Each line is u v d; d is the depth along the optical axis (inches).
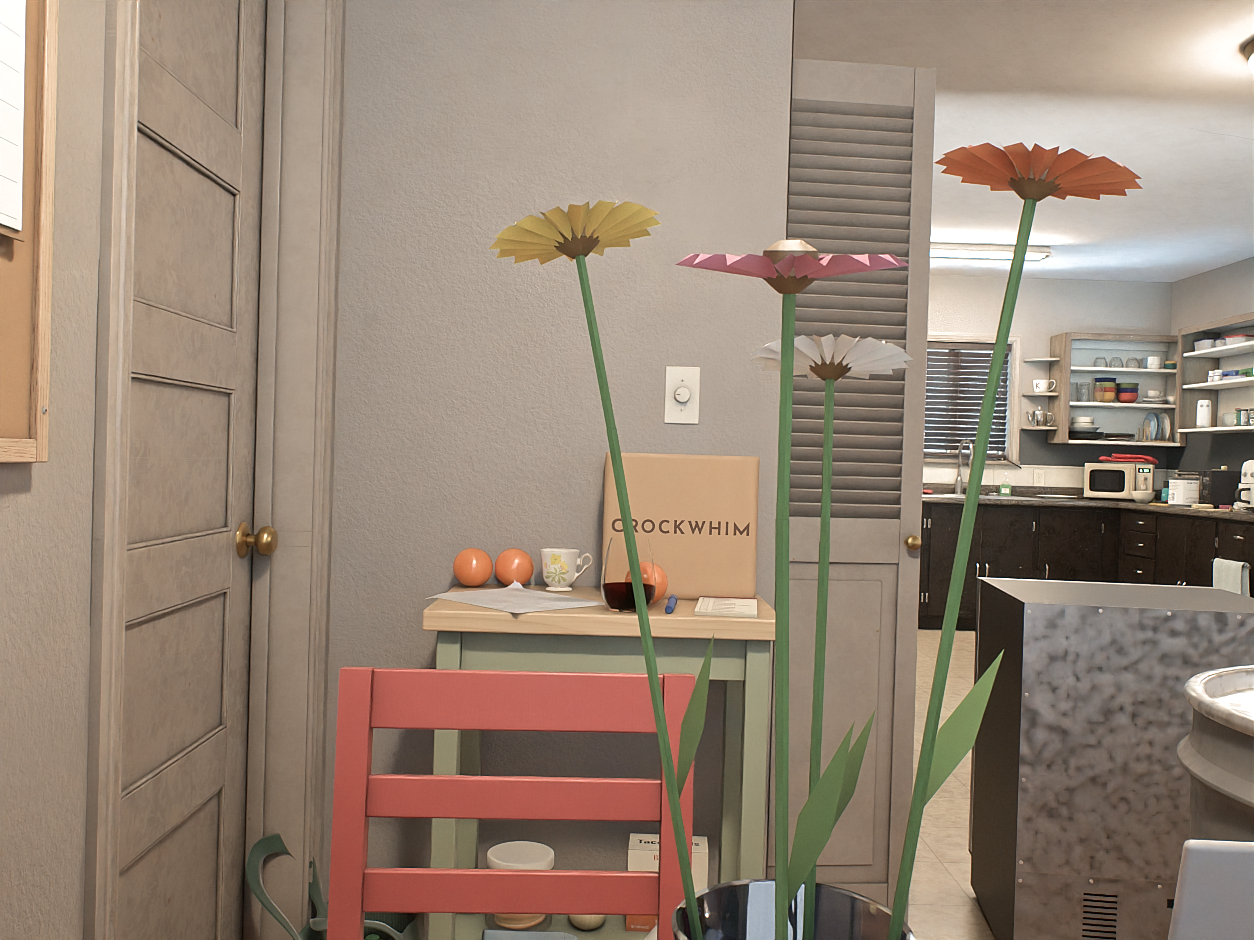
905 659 98.40
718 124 87.55
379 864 88.03
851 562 97.74
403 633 87.82
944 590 296.84
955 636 288.34
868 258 11.64
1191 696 50.48
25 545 42.20
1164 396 320.66
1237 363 284.83
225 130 73.71
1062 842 94.21
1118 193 14.43
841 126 97.60
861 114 97.82
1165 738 93.09
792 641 97.36
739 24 87.59
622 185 87.54
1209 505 260.56
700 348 87.76
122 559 49.43
